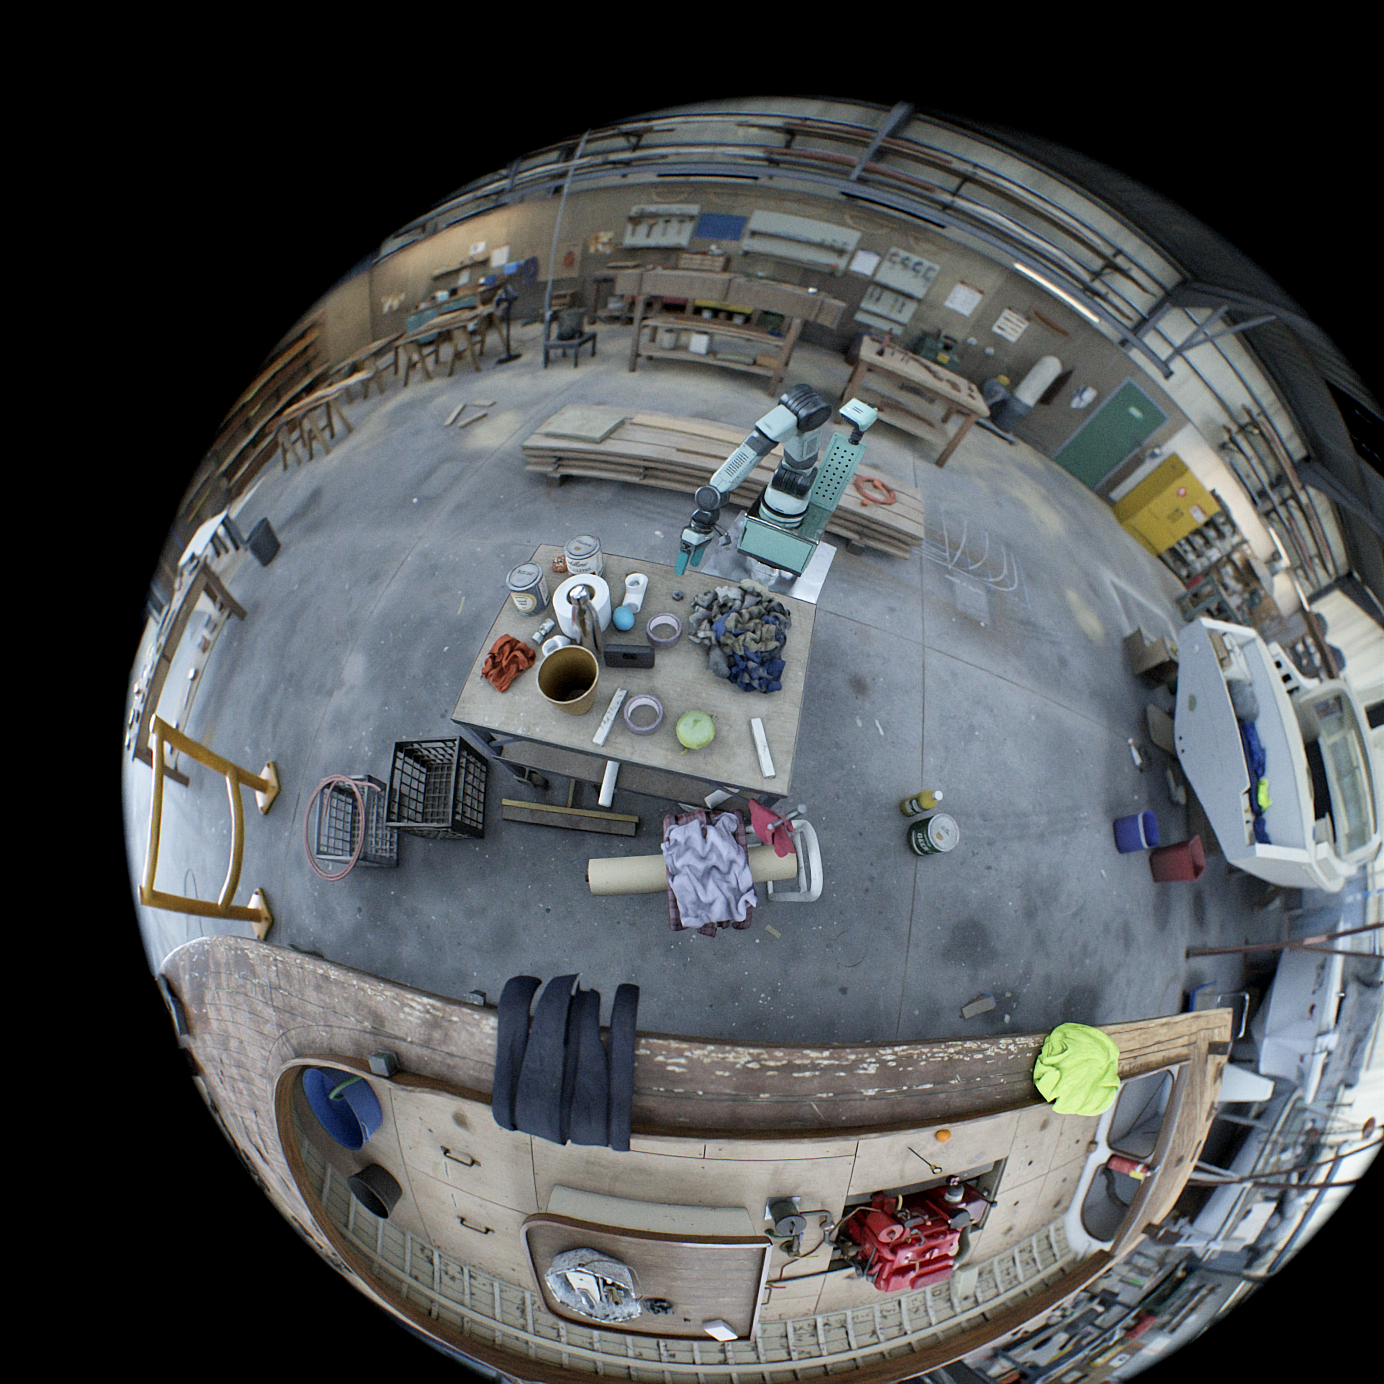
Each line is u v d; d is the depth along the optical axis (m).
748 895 1.085
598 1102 0.571
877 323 3.215
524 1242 0.482
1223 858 3.313
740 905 1.080
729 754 1.074
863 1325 0.717
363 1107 0.501
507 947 1.339
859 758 2.054
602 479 2.063
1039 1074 0.888
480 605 1.640
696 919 1.041
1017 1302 0.707
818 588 1.475
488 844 1.421
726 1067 0.715
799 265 2.433
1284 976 2.261
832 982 1.718
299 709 1.109
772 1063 0.747
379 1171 0.425
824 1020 1.658
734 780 1.060
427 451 1.691
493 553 1.723
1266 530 3.559
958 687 2.399
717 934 1.634
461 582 1.626
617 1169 0.872
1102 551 4.053
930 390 2.472
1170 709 3.431
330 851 1.085
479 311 1.429
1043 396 3.663
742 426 2.586
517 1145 0.784
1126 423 3.475
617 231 1.505
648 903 1.583
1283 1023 1.750
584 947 1.451
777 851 1.103
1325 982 1.456
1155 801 2.903
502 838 1.450
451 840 1.363
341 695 1.251
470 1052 0.539
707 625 1.057
